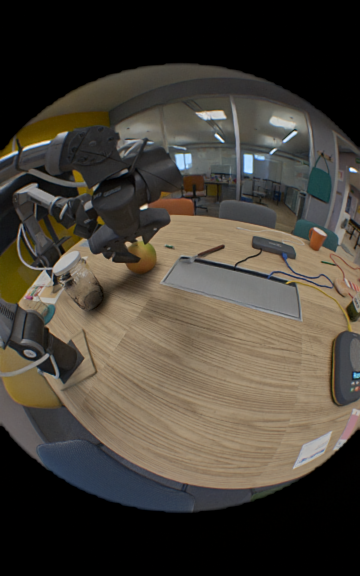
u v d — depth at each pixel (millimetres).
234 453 100
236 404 174
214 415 166
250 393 183
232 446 113
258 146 3180
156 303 348
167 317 317
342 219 1394
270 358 220
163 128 975
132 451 112
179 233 610
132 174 115
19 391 117
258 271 392
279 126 940
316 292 307
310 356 195
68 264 240
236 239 537
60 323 321
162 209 228
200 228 632
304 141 1020
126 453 106
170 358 251
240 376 209
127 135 2109
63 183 99
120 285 408
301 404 131
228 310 313
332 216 1603
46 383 290
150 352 262
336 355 150
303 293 314
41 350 135
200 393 198
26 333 122
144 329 300
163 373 231
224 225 645
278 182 3374
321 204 875
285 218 2800
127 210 136
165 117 1410
